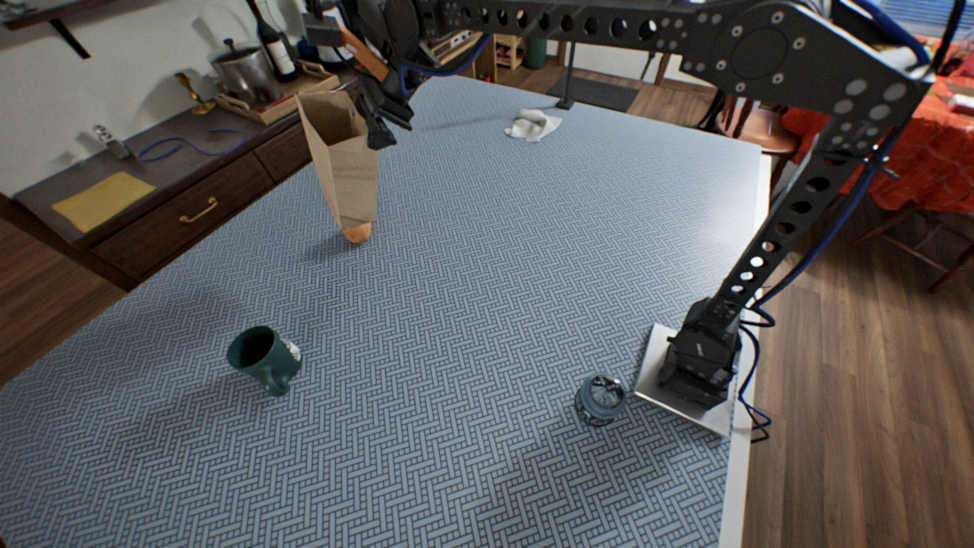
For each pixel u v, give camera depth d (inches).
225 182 44.23
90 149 43.42
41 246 79.47
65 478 21.55
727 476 20.99
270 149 47.74
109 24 40.75
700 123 98.99
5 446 22.78
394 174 40.53
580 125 46.26
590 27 13.50
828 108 9.20
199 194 42.11
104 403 24.52
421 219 35.66
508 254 32.42
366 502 20.54
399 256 32.60
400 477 21.32
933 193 58.42
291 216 36.46
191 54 48.70
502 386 24.72
